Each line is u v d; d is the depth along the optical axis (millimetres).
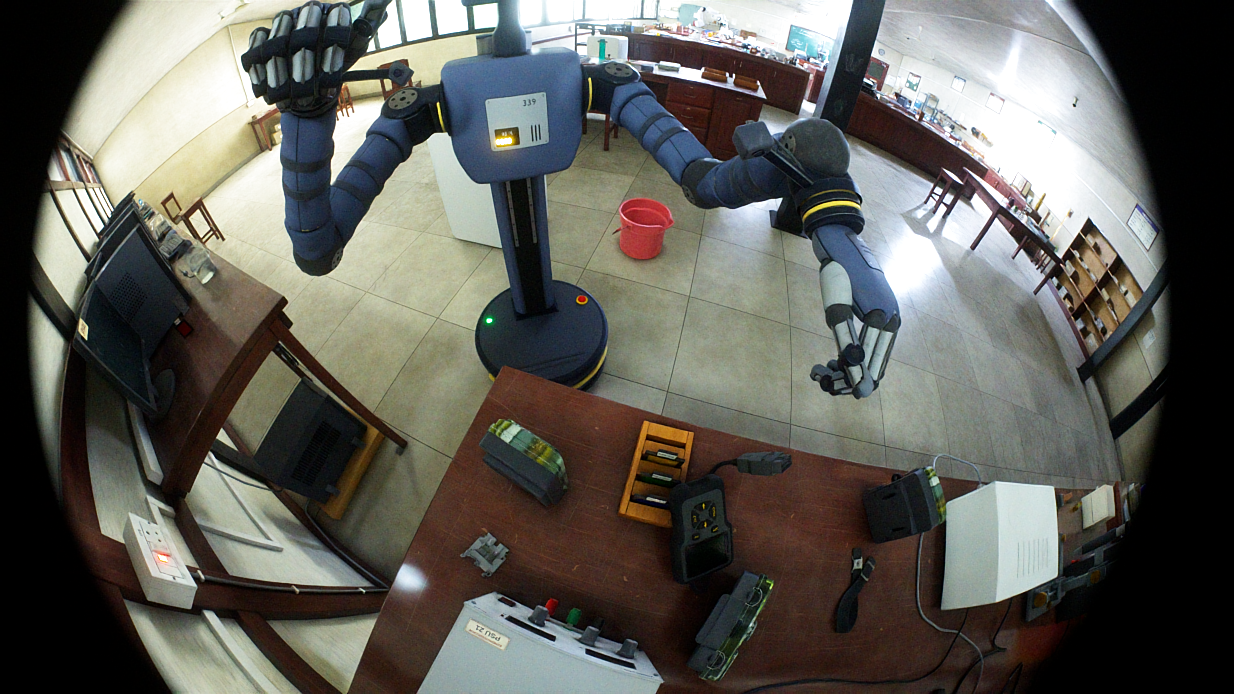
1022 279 2502
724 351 1595
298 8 96
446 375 1457
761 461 355
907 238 2499
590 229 2154
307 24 93
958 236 2811
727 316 1736
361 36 130
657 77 2583
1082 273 1732
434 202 2367
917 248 2409
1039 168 2636
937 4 1679
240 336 508
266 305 569
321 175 308
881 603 269
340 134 3865
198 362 447
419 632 266
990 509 229
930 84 6536
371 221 2232
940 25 2330
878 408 1380
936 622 212
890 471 404
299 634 286
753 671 244
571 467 430
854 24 1075
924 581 269
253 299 579
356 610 515
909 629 224
